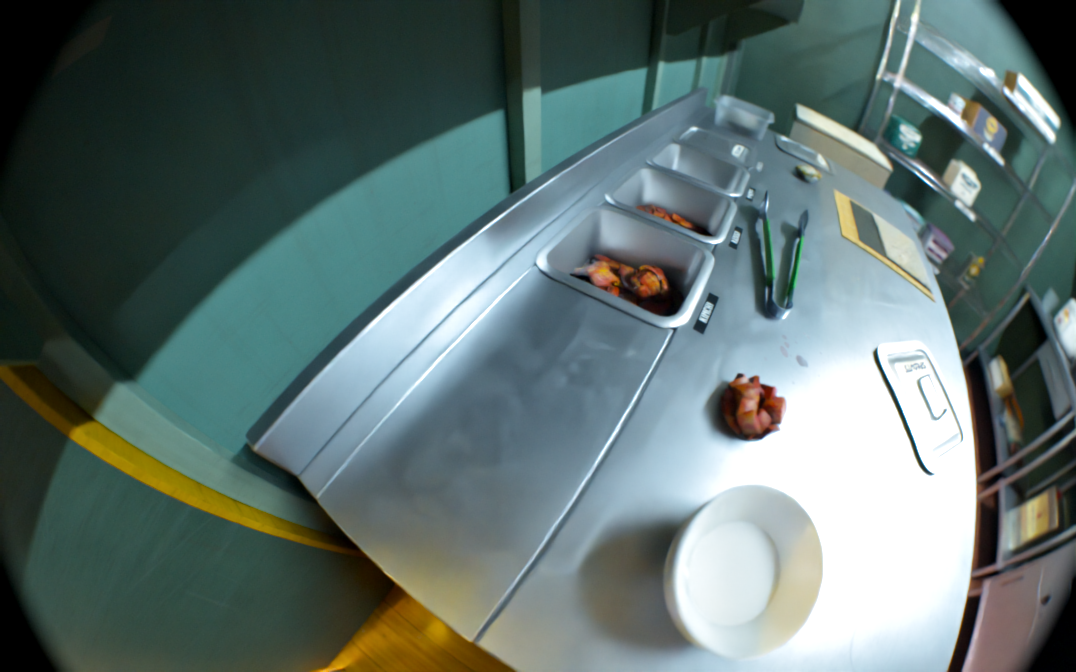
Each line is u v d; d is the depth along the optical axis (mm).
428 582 200
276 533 301
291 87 172
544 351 307
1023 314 731
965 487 190
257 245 221
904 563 169
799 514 175
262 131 174
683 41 723
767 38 1089
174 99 98
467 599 195
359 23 178
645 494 236
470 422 269
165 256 150
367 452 253
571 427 267
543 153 508
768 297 343
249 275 226
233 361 242
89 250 87
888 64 729
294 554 340
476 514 229
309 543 361
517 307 336
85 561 73
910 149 810
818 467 236
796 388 281
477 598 195
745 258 386
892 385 271
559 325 323
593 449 256
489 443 260
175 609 167
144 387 161
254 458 297
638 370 295
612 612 189
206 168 150
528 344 311
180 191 140
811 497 222
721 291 351
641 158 538
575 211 431
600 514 229
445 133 334
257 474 283
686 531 175
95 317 106
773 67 1200
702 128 661
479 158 401
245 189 188
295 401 212
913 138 763
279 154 198
